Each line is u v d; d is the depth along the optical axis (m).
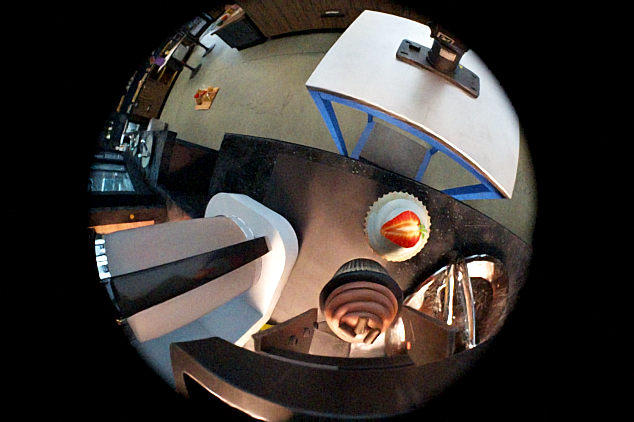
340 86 0.228
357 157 0.885
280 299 0.224
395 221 0.110
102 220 0.150
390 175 0.168
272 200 0.218
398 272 0.169
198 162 0.531
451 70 0.138
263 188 0.224
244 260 0.108
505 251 0.109
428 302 0.152
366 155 0.774
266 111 1.248
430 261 0.155
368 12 0.180
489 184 0.169
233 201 0.188
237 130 1.367
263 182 0.224
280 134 1.208
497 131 0.133
